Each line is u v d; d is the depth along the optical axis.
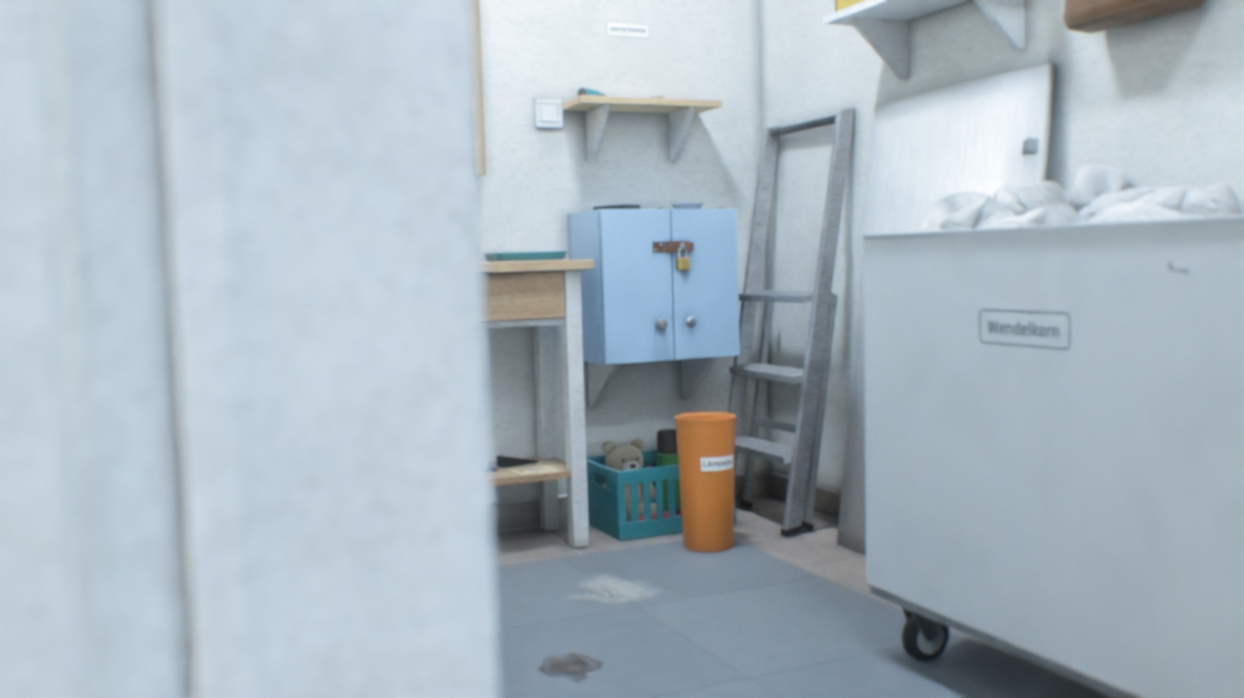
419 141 0.631
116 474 0.576
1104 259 1.621
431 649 0.648
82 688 0.543
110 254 0.570
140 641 0.585
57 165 0.564
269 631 0.611
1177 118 2.234
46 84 0.537
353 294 0.620
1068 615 1.721
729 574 2.807
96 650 0.577
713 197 3.606
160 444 0.584
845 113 3.187
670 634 2.366
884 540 2.134
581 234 3.308
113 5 0.565
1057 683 2.033
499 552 3.114
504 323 3.031
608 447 3.383
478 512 0.662
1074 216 1.886
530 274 3.033
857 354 3.052
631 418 3.528
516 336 3.362
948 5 2.800
